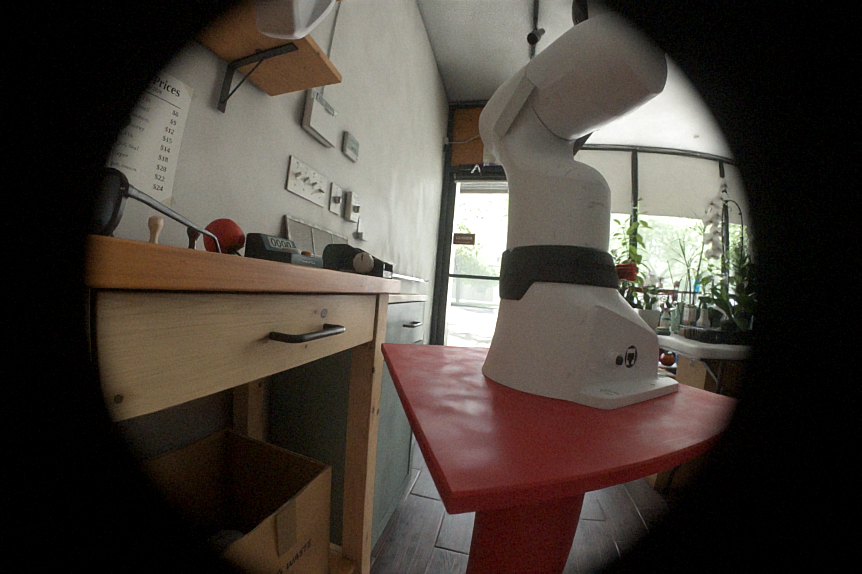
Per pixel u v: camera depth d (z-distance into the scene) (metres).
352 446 0.626
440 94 2.725
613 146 3.510
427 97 2.317
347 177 1.260
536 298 0.281
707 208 1.222
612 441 0.174
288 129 0.885
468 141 3.089
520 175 0.308
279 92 0.759
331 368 0.833
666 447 0.162
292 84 0.724
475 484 0.129
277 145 0.849
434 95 2.519
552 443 0.172
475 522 0.323
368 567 0.654
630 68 0.218
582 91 0.258
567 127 0.306
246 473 0.620
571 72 0.255
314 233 1.052
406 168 1.977
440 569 0.816
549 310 0.272
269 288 0.293
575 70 0.250
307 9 0.197
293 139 0.913
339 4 1.022
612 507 1.106
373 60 1.370
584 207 0.271
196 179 0.615
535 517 0.265
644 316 1.678
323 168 1.088
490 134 0.378
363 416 0.621
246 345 0.298
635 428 0.193
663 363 2.664
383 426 0.832
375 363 0.626
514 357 0.285
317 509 0.514
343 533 0.628
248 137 0.741
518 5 1.788
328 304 0.445
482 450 0.161
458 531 0.992
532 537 0.264
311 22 0.207
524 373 0.273
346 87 1.172
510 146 0.328
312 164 1.022
